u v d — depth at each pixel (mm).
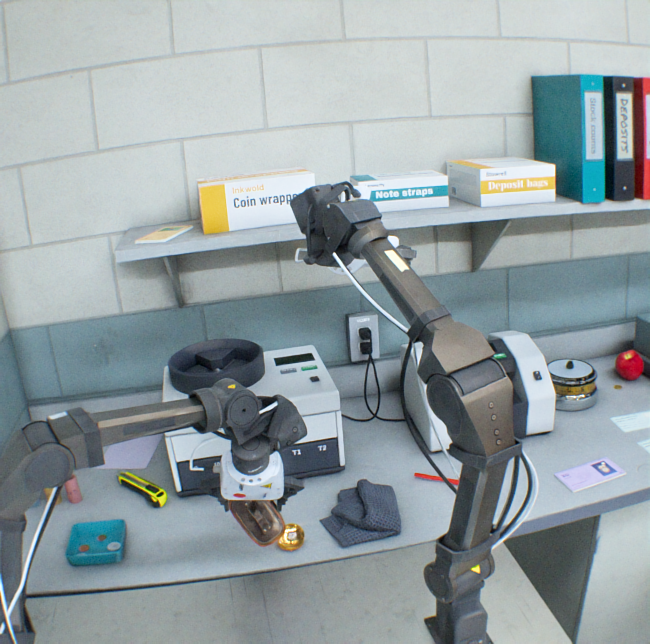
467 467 764
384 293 1680
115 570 1111
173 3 1361
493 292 1735
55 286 1520
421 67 1511
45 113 1385
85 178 1454
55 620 957
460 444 747
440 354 744
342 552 1141
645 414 1499
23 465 705
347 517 1198
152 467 1460
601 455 1354
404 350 1575
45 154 1416
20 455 716
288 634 931
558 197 1490
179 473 1309
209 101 1452
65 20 1324
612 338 1837
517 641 871
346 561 1092
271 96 1474
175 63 1408
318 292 1648
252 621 962
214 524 1243
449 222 1375
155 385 1648
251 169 1521
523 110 1588
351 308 1677
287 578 1058
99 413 802
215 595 1023
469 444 738
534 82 1548
